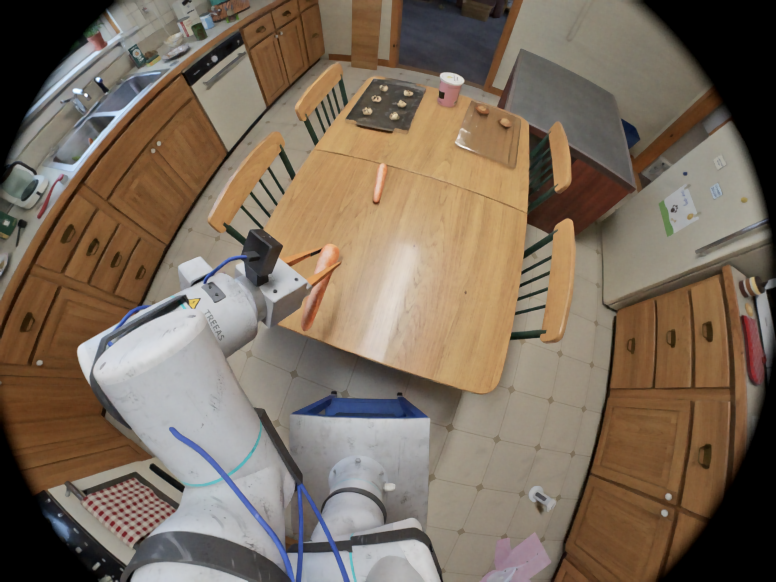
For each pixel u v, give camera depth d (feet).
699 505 1.613
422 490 1.952
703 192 2.474
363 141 2.968
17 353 2.038
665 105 4.387
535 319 4.900
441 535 3.706
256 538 0.388
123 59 2.999
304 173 2.809
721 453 1.635
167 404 0.421
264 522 0.428
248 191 2.396
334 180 2.778
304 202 2.690
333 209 2.665
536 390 4.500
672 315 3.059
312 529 1.817
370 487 1.562
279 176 5.777
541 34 4.602
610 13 3.318
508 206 2.743
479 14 9.456
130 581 0.234
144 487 2.416
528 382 4.547
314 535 0.975
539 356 4.689
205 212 5.504
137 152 3.265
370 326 2.333
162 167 3.950
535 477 3.999
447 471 4.090
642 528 2.139
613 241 4.880
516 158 2.915
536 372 4.600
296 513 1.858
